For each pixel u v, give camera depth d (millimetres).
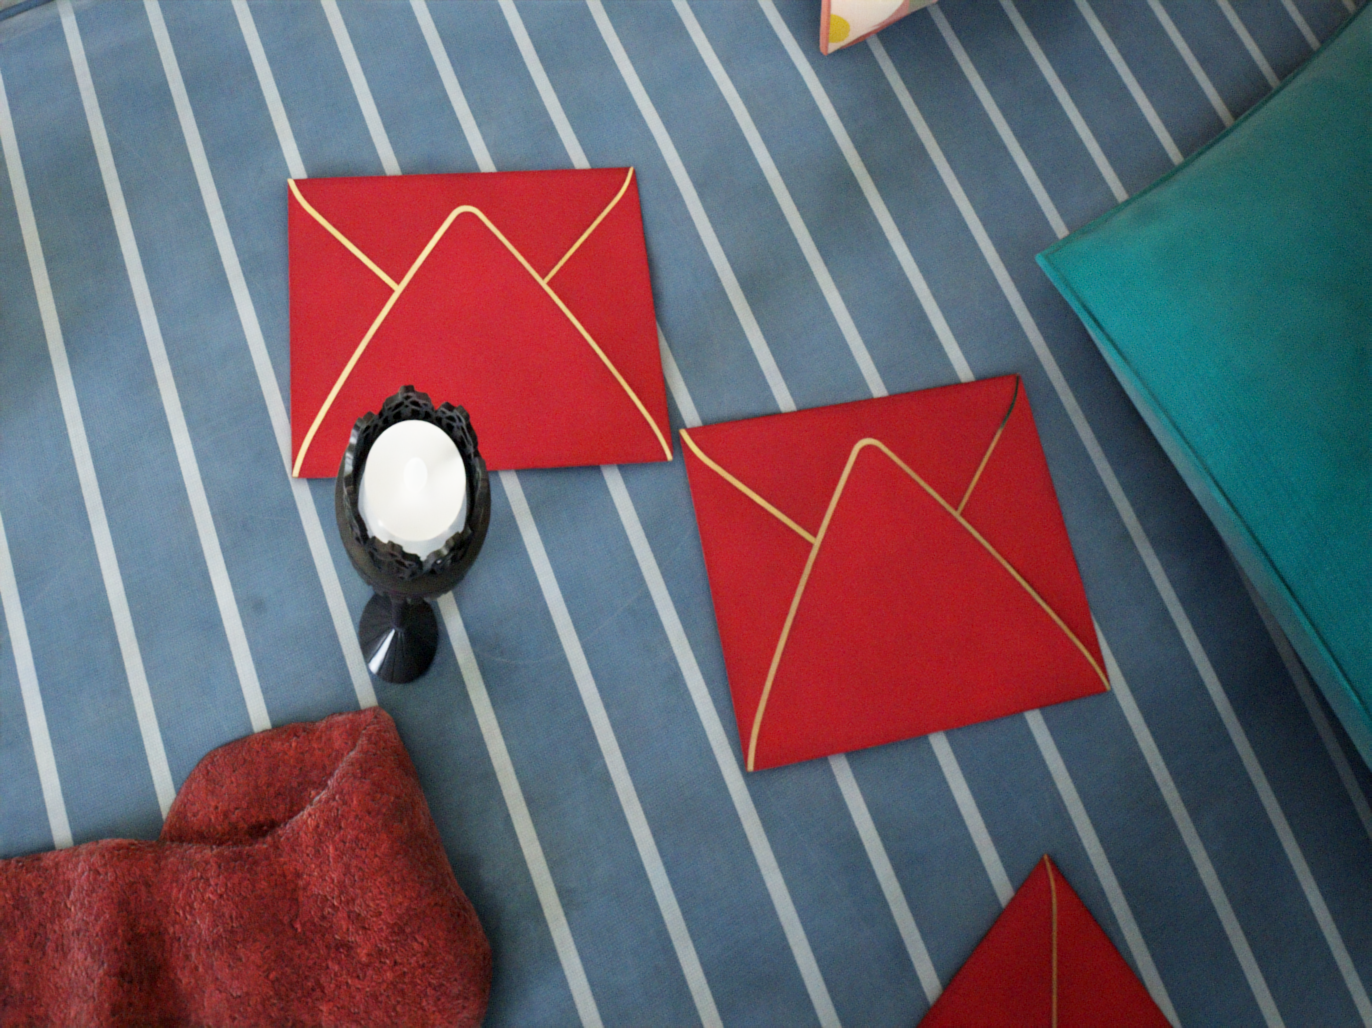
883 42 700
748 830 532
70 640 564
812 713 548
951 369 618
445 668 558
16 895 508
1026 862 522
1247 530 528
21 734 545
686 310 632
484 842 528
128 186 662
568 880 522
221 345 621
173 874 506
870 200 657
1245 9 718
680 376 618
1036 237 651
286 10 710
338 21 706
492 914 516
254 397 610
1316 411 510
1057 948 506
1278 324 526
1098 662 556
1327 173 554
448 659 560
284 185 662
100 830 527
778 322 628
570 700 554
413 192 655
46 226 652
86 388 611
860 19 679
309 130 677
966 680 553
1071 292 577
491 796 536
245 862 502
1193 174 579
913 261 642
